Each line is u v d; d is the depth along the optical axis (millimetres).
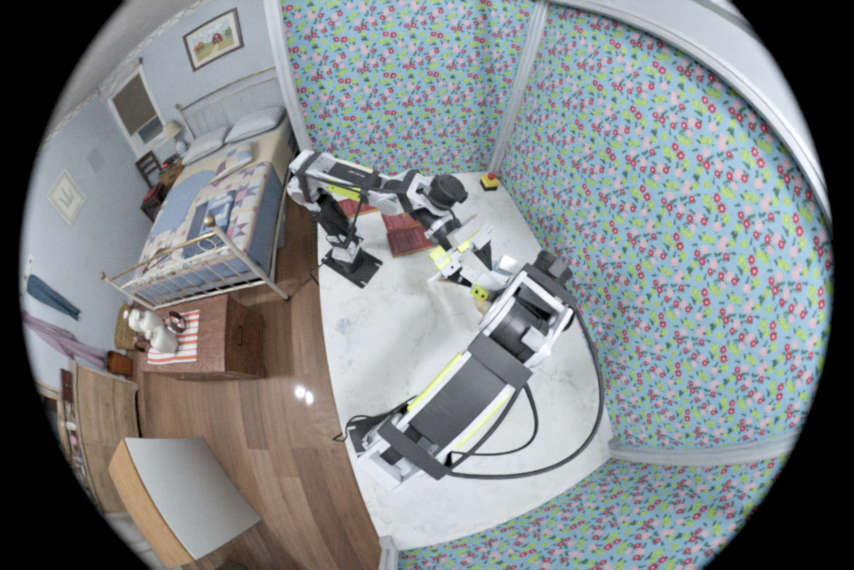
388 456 248
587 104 476
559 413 613
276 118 1609
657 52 177
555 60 495
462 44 539
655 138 318
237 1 545
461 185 439
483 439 194
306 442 1081
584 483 448
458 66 618
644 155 370
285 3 260
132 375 882
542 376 677
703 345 269
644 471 311
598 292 651
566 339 742
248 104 1613
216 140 1445
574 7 287
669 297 383
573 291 776
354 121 732
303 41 402
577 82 467
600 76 380
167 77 726
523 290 292
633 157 406
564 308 246
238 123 1512
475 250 522
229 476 808
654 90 253
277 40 348
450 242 447
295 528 718
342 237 638
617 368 575
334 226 602
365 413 597
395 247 855
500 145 957
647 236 432
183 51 629
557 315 269
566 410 617
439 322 752
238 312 1107
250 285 1229
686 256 321
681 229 323
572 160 630
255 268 1107
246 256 1020
